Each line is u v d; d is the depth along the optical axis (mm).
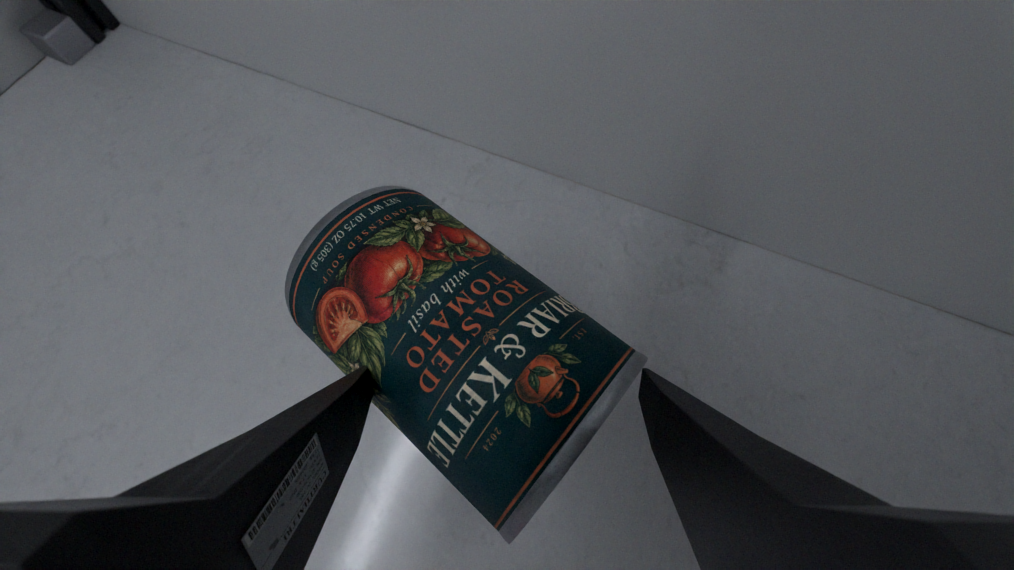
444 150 357
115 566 52
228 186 333
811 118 230
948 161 223
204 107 362
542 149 331
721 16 203
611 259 326
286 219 324
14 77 360
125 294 295
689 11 206
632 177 321
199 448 261
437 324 113
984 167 219
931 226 262
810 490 71
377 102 356
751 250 335
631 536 254
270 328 292
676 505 102
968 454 283
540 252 325
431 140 361
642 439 276
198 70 377
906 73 195
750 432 88
